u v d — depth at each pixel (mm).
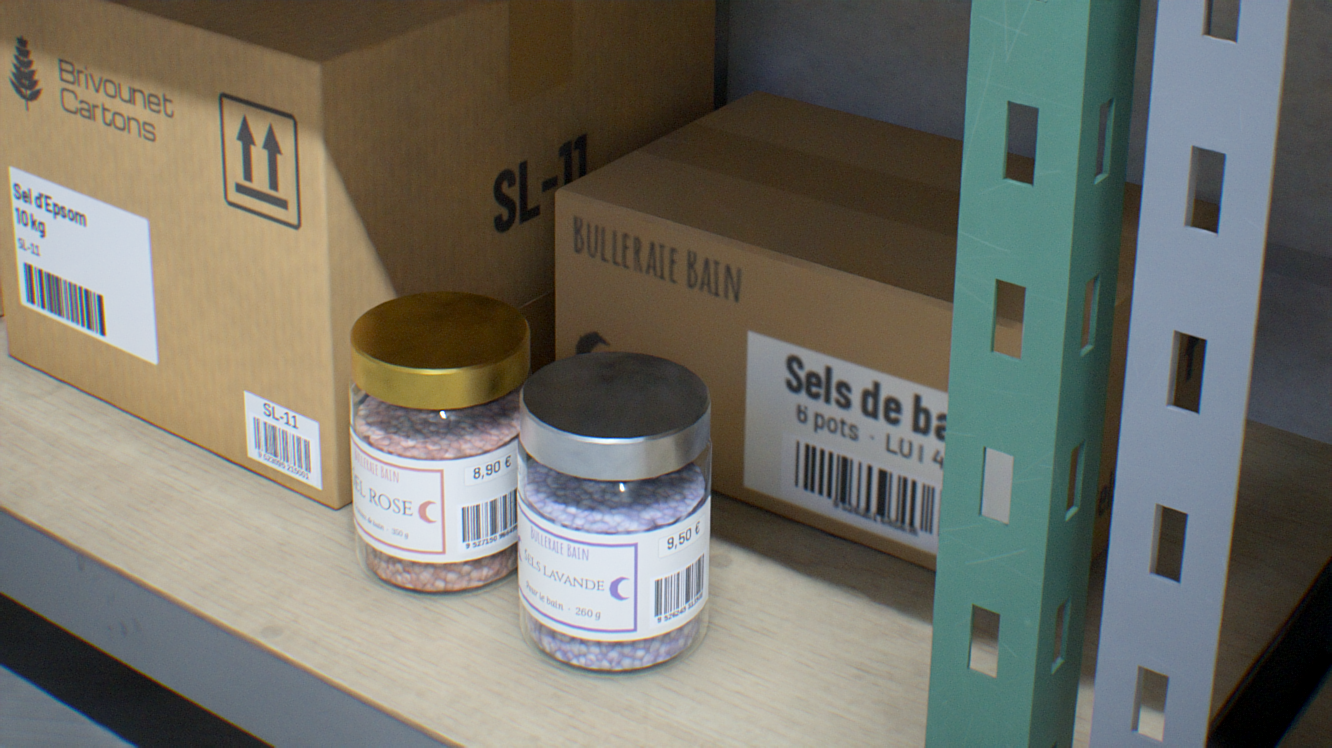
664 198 984
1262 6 536
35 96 1016
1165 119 560
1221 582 583
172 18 944
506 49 994
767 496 962
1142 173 1075
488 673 840
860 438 925
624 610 828
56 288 1044
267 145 921
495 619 877
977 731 645
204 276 969
